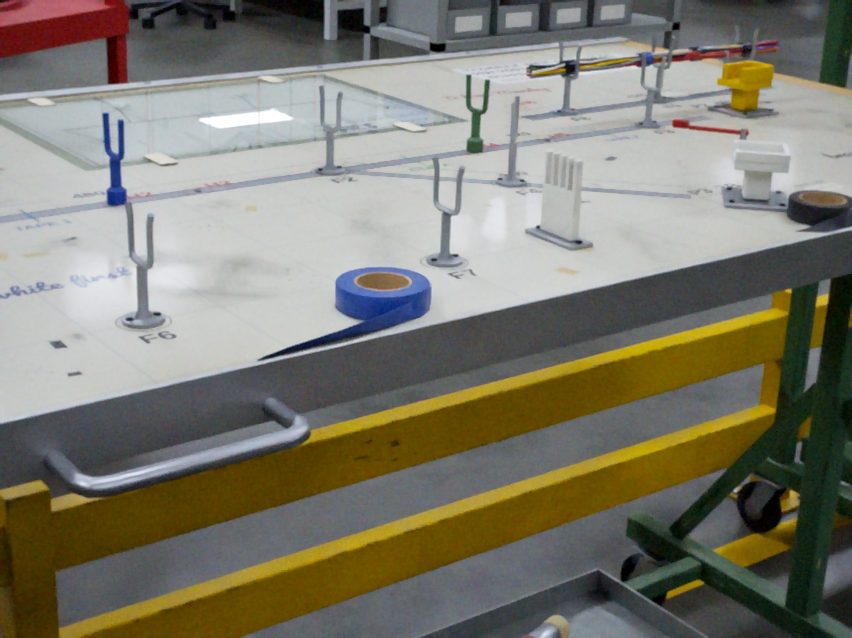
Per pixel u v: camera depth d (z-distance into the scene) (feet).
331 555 7.183
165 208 4.093
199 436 2.807
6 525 6.002
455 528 7.649
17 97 5.369
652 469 8.500
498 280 3.597
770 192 4.445
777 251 3.721
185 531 6.589
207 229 3.916
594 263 3.754
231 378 2.811
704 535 8.935
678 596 8.243
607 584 7.146
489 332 3.191
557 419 7.869
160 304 3.347
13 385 2.876
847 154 5.018
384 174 4.536
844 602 8.246
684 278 3.533
